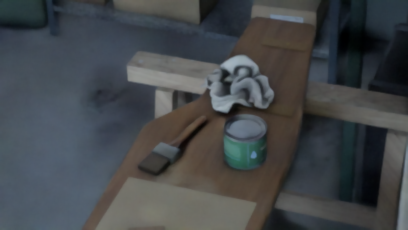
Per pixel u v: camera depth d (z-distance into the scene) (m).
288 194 2.590
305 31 2.354
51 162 3.178
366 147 2.833
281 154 1.972
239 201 1.859
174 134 2.038
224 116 2.084
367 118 2.149
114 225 1.816
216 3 3.689
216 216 1.827
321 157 3.150
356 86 2.653
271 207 1.853
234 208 1.843
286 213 2.938
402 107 2.132
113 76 3.576
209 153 1.982
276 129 2.040
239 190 1.886
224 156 1.958
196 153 1.984
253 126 1.931
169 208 1.850
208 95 2.149
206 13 3.615
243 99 2.077
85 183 3.085
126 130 3.305
